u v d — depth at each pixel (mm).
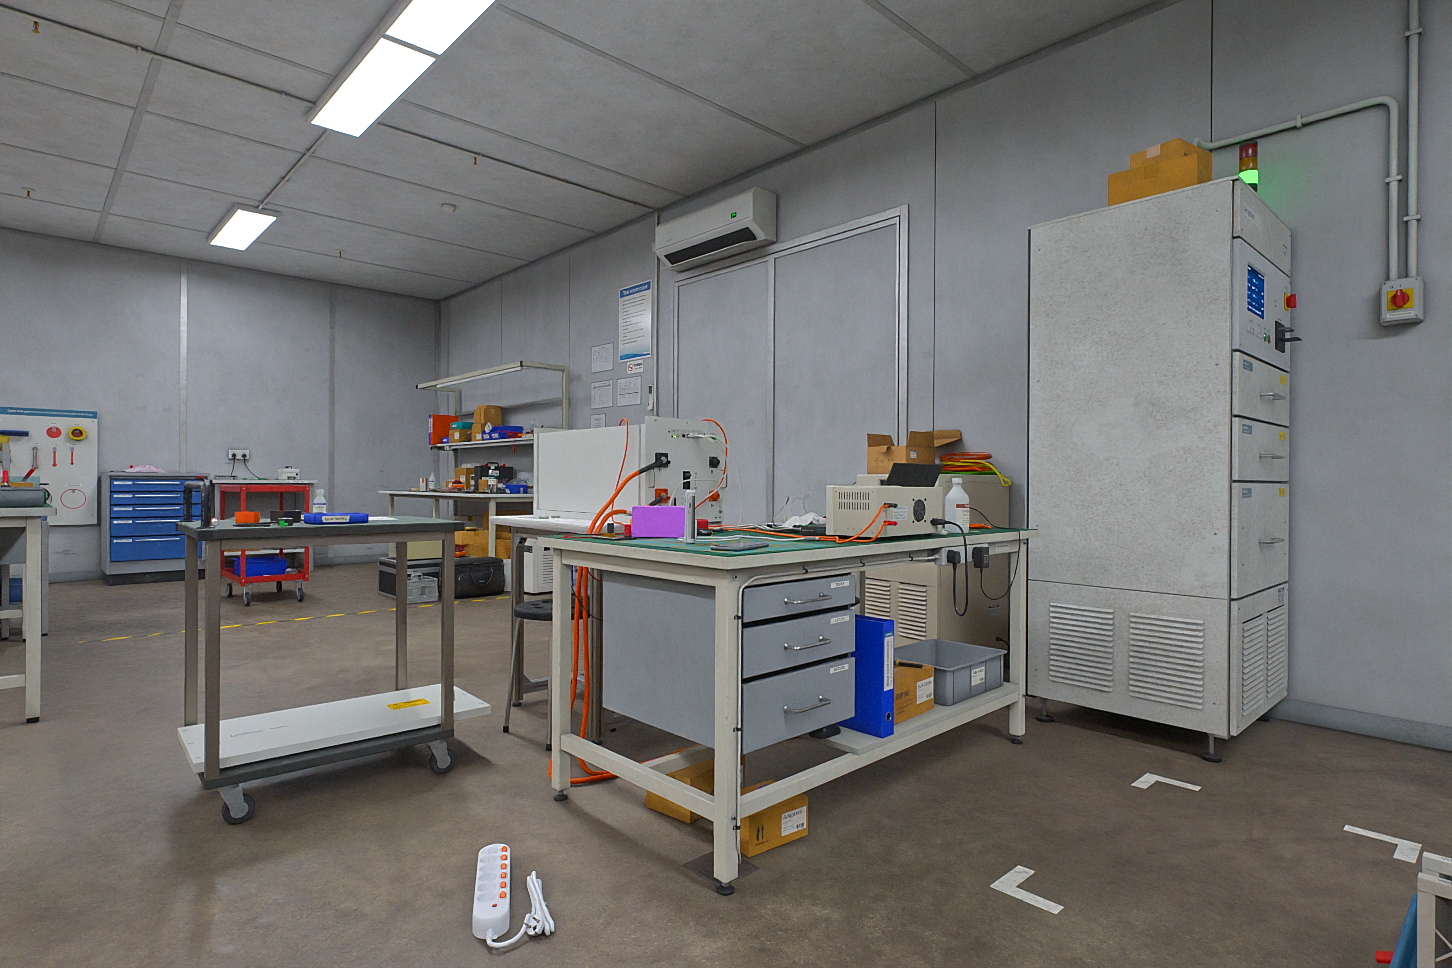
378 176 5262
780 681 1789
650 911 1612
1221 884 1736
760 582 1746
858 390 4469
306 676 3517
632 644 1993
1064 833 1984
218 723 1964
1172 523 2569
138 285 7004
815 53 3720
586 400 6599
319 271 7675
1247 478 2521
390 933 1528
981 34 3554
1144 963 1448
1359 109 2805
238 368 7542
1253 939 1526
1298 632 2933
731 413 5261
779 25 3494
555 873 1766
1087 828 2014
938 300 4083
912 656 2741
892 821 2048
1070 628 2810
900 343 4245
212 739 1955
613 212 5938
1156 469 2605
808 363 4752
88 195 5650
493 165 5066
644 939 1514
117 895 1661
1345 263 2833
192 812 2077
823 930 1548
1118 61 3420
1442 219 2641
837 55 3736
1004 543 2574
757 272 5082
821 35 3570
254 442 7639
